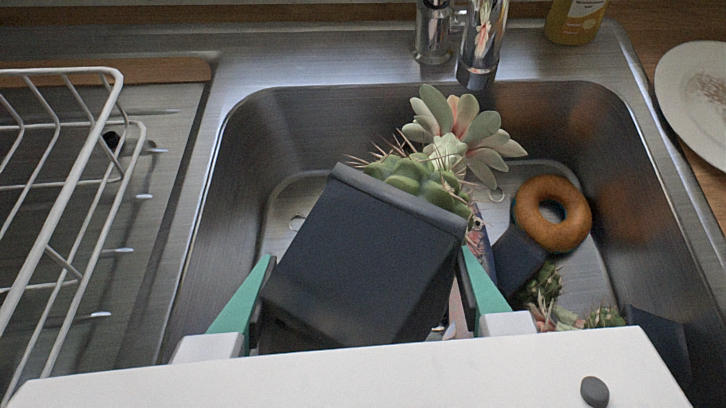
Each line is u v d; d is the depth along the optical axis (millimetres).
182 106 497
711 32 642
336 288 144
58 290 360
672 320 454
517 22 617
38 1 571
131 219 415
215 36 559
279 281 144
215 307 437
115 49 533
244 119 515
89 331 358
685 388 411
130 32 551
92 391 99
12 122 469
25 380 337
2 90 492
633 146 530
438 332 513
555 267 531
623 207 544
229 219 480
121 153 453
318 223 161
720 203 469
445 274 166
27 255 390
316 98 534
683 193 471
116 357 349
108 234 405
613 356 113
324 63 545
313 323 135
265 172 580
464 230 165
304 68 538
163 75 517
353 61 551
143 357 345
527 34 606
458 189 191
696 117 534
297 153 598
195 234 407
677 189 473
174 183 439
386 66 550
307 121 559
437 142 230
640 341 117
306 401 99
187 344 120
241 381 102
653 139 512
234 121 500
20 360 344
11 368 341
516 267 512
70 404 96
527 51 586
